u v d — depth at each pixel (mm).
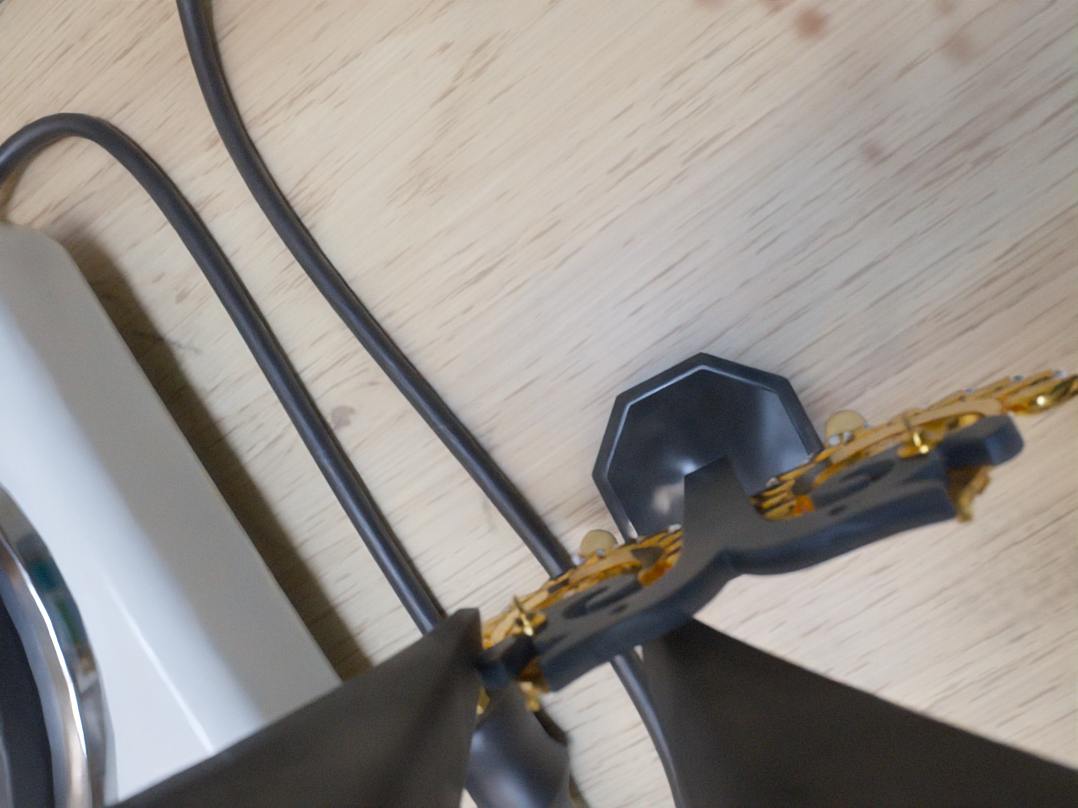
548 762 178
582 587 134
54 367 168
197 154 211
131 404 183
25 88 223
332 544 208
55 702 148
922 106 171
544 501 195
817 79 176
